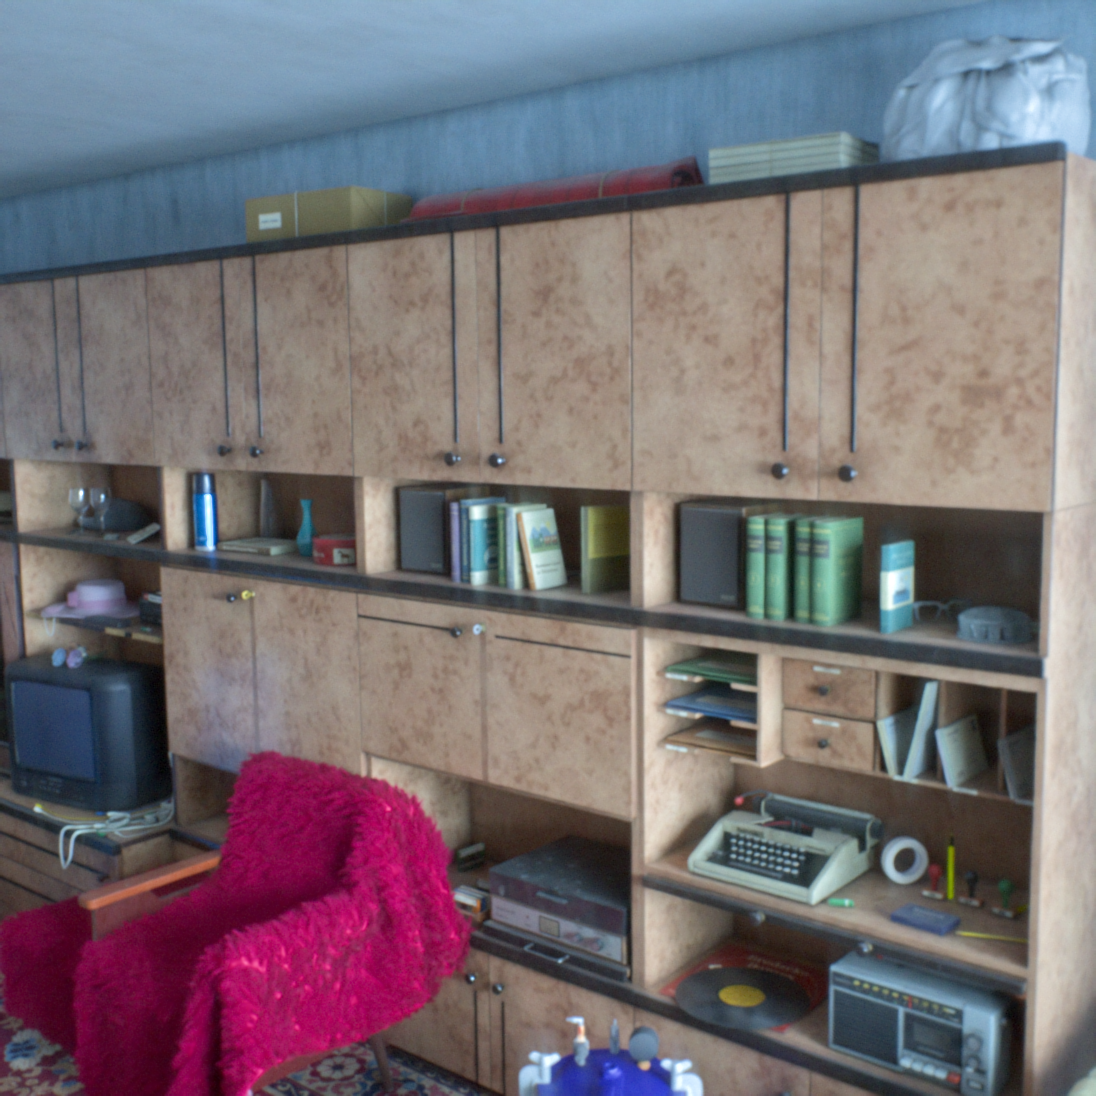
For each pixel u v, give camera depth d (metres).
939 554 2.829
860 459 2.492
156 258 3.852
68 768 4.350
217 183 4.331
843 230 2.466
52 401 4.333
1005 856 2.804
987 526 2.754
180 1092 2.859
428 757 3.347
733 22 2.804
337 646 3.531
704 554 2.874
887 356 2.435
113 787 4.272
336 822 3.311
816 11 2.729
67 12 2.668
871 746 2.703
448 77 3.271
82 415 4.225
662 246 2.730
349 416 3.405
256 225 3.728
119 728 4.254
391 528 3.513
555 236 2.908
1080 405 2.354
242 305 3.641
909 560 2.603
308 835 3.375
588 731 2.995
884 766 2.727
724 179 2.767
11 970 3.640
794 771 3.117
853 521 2.686
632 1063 2.772
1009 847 2.796
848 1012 2.663
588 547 3.059
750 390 2.630
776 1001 2.903
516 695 3.128
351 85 3.344
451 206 3.350
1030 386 2.272
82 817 4.241
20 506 4.601
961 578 2.802
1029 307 2.259
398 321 3.253
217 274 3.699
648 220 2.745
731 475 2.679
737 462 2.667
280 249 3.492
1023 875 2.782
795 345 2.555
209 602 3.885
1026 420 2.283
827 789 3.065
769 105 3.006
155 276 3.890
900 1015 2.590
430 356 3.195
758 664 2.760
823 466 2.543
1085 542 2.431
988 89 2.408
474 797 3.820
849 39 2.865
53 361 4.304
